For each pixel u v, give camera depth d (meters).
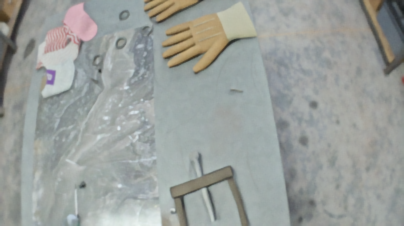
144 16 0.659
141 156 0.526
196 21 0.612
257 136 0.519
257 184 0.486
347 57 1.504
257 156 0.505
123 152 0.533
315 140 1.345
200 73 0.581
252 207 0.471
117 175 0.516
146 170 0.515
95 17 0.684
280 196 0.472
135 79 0.592
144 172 0.514
